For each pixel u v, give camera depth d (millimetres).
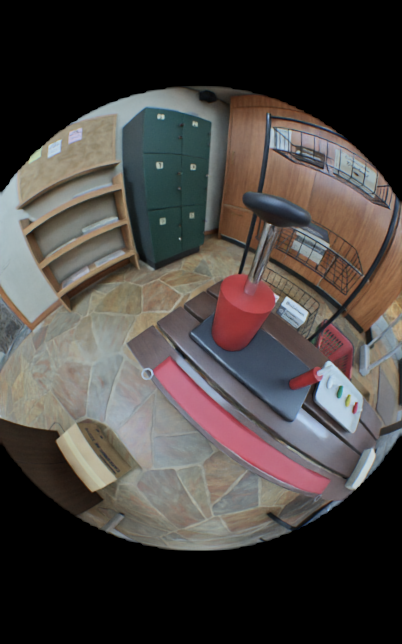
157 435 486
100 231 733
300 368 257
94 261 1015
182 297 1025
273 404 214
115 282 1129
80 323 835
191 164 636
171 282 1127
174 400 236
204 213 1104
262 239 136
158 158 477
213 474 366
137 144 341
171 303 981
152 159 463
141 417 531
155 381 257
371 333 738
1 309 379
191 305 385
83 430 333
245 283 201
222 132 607
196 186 830
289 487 92
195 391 246
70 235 686
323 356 292
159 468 375
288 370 255
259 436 190
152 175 565
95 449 292
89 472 193
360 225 428
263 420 210
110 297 1005
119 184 571
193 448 456
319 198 607
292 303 680
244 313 186
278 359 272
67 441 254
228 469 381
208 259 1389
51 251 620
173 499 254
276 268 1397
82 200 472
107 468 240
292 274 1342
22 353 564
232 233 1565
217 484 326
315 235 341
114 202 785
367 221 335
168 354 295
